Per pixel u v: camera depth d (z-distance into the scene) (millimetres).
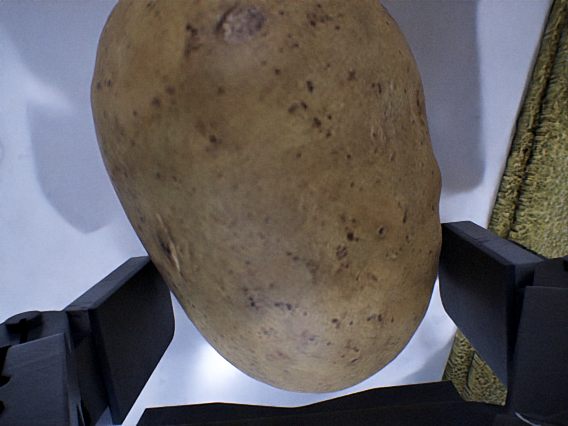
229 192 72
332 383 93
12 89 144
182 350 154
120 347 81
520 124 134
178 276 87
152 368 95
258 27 68
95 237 150
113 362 78
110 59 77
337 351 86
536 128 132
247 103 68
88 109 143
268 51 68
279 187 72
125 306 86
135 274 92
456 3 133
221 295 83
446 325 147
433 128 138
